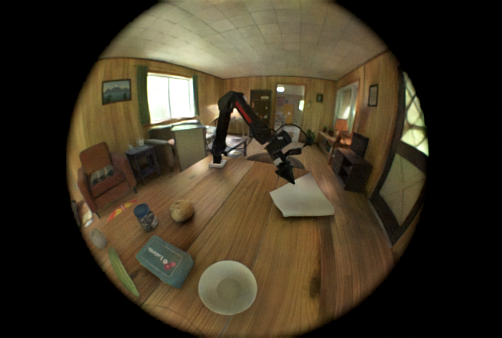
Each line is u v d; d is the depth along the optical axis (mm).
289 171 466
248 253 281
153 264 178
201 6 647
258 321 121
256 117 513
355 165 1446
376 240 750
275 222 380
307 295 164
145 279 162
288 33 1236
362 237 851
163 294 145
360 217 1101
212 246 294
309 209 390
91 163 946
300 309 135
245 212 422
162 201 439
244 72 3517
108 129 1331
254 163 807
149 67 1718
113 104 1303
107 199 956
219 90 4314
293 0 534
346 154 1758
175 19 761
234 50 1951
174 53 1719
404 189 671
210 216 397
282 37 1379
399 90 657
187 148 1446
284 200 467
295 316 121
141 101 1776
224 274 217
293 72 3135
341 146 2742
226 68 3086
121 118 1533
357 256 686
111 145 1441
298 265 241
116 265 135
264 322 118
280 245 301
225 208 436
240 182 600
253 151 3212
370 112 1467
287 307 146
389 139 1006
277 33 1281
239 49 1912
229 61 2550
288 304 153
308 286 185
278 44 1628
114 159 1236
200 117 3685
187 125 1645
